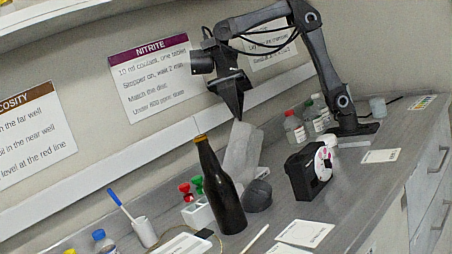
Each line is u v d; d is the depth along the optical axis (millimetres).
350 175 807
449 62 1060
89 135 860
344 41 1378
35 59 763
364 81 1386
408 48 1172
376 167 792
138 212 925
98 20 878
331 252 555
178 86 1039
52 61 795
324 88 1009
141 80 960
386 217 701
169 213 959
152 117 984
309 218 692
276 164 1054
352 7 1279
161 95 1001
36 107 764
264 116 1272
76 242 801
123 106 927
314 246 589
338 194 742
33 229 741
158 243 795
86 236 821
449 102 1049
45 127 779
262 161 1122
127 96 932
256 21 925
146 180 964
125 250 810
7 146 709
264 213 783
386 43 1236
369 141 929
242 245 681
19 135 732
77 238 804
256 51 1255
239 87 908
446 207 1097
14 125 724
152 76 983
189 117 1046
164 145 967
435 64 1110
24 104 742
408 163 742
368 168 804
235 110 892
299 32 929
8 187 707
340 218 647
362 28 1288
